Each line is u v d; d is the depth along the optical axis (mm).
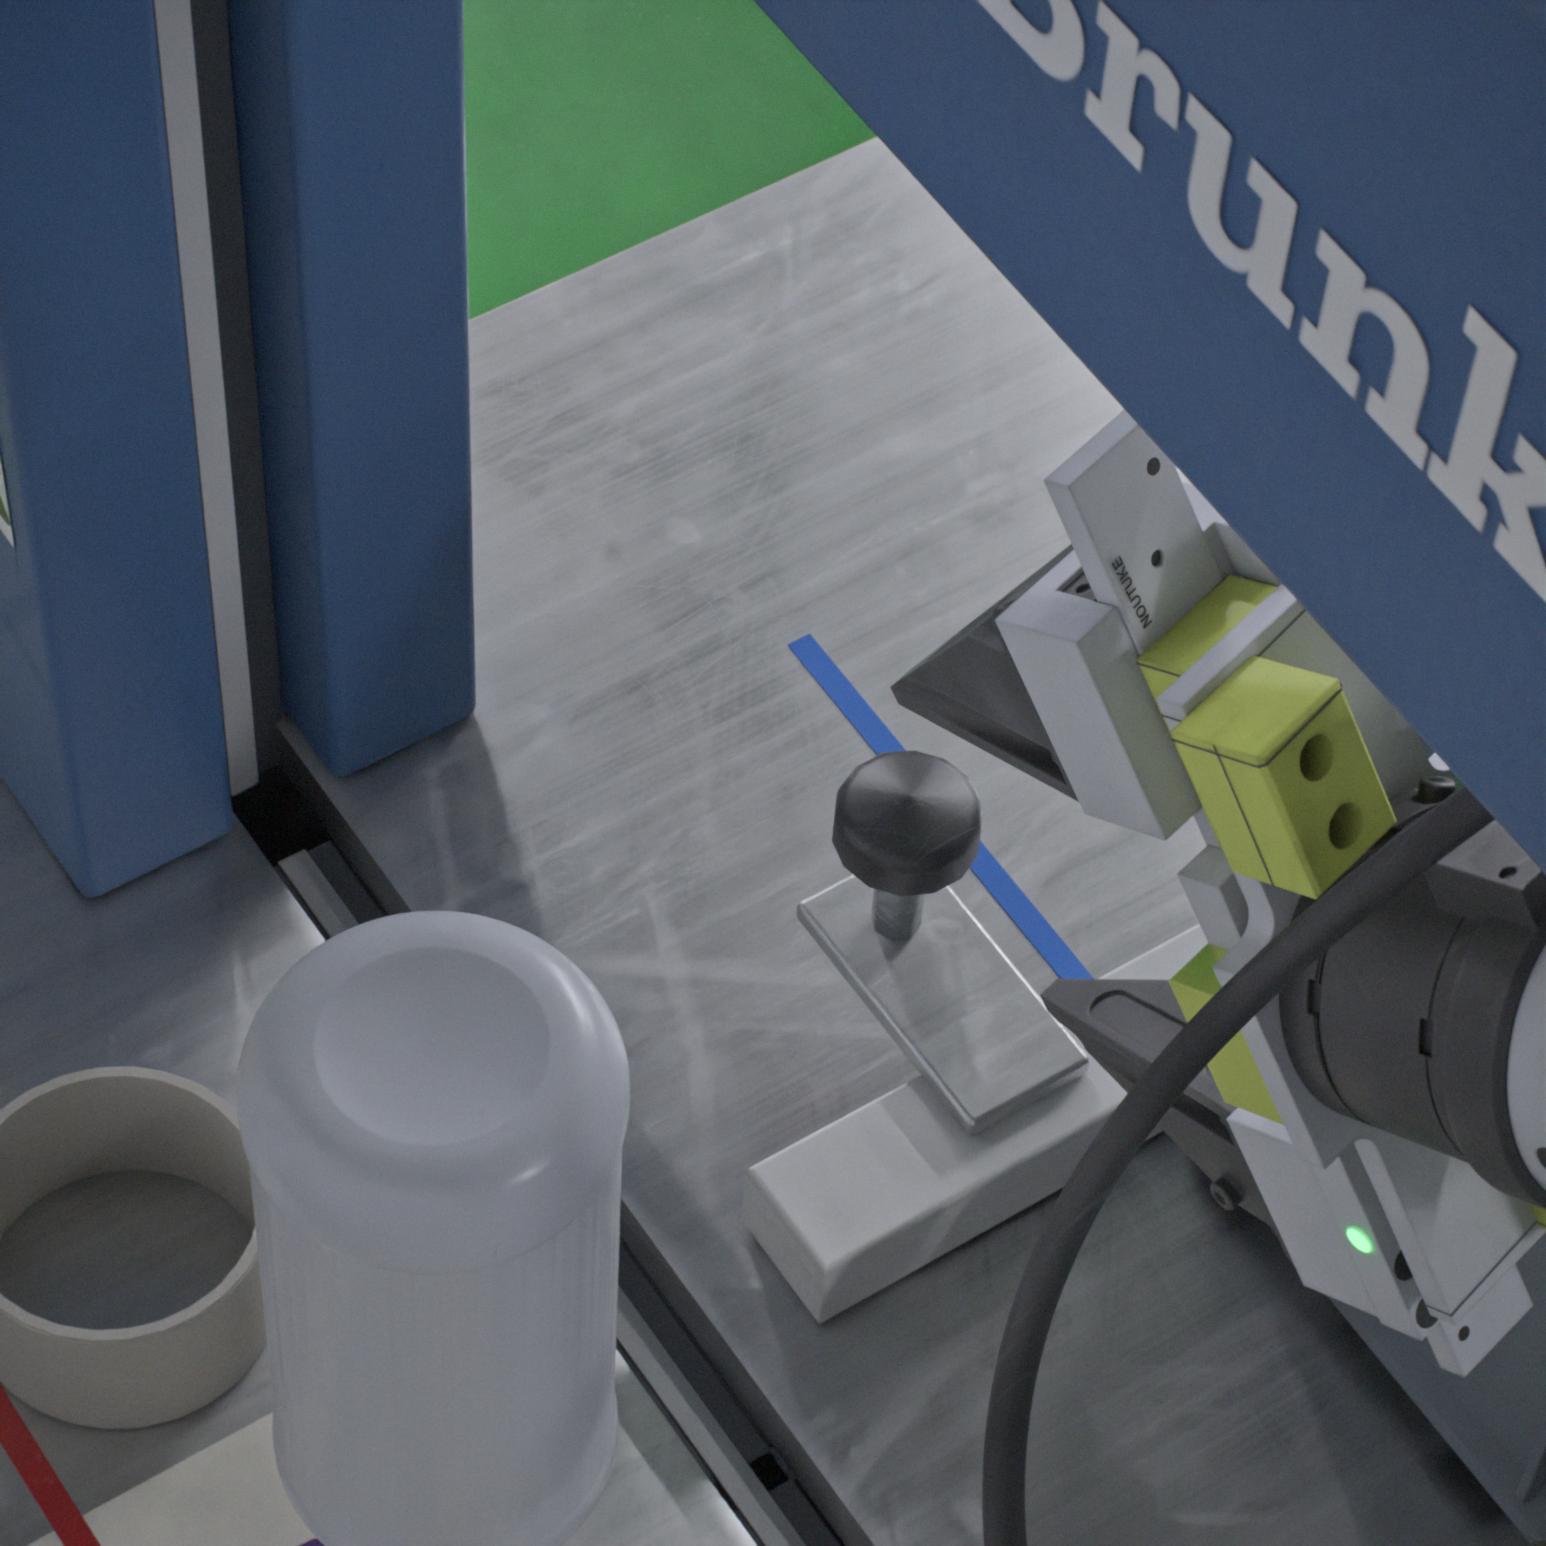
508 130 2602
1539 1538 1131
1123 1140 690
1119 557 703
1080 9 540
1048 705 724
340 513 1179
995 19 559
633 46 2648
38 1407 1150
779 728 1294
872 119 602
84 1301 1172
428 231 1113
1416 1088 699
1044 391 1376
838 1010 1237
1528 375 490
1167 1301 1187
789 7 608
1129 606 707
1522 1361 1111
